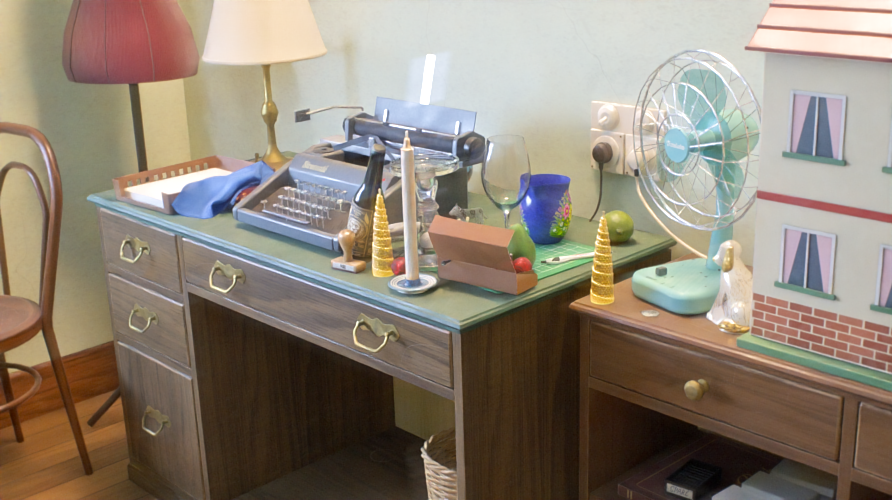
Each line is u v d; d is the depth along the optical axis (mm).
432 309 1867
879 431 1581
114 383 3446
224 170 2761
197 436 2585
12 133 2793
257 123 3191
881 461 1590
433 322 1871
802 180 1602
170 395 2630
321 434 2820
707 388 1778
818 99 1553
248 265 2247
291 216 2242
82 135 3233
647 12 2153
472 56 2517
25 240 3176
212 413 2572
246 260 2251
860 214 1548
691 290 1853
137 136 3013
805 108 1573
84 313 3350
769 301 1689
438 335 1870
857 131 1525
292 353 2702
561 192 2131
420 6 2600
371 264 2103
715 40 2061
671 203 2218
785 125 1601
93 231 3317
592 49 2270
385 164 2473
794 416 1677
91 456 3042
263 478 2716
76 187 3252
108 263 2714
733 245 1796
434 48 2599
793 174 1610
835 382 1603
